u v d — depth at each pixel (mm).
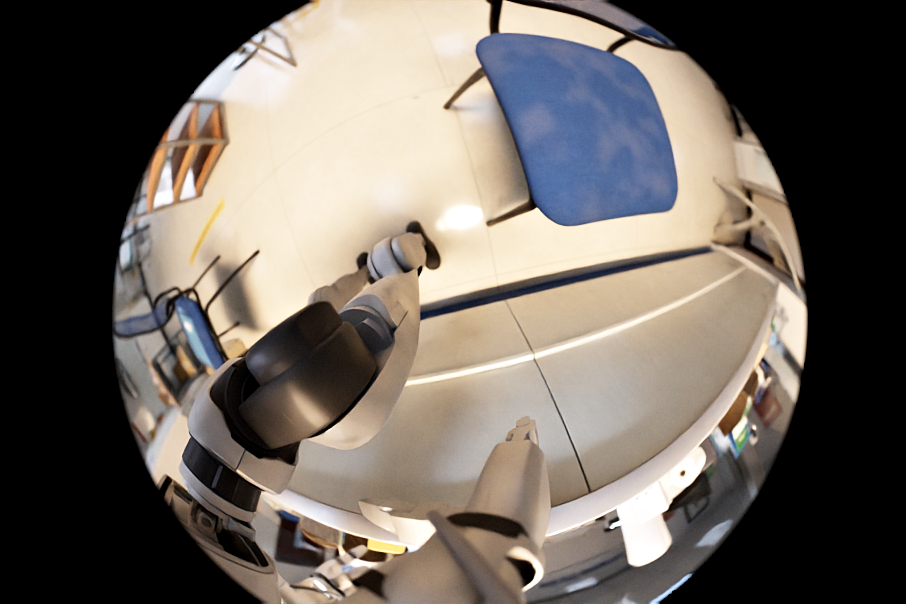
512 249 735
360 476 265
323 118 386
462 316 645
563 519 137
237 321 805
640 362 312
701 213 541
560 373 374
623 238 701
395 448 315
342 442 106
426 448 307
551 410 311
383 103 404
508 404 351
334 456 304
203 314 335
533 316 547
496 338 509
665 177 194
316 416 90
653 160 180
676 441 137
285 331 86
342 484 247
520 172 581
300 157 456
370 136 474
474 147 532
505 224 684
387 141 495
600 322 442
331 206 594
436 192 614
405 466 280
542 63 113
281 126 339
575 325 464
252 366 76
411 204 630
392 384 150
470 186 608
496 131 497
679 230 640
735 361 141
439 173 578
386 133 477
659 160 176
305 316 100
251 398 75
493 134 504
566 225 286
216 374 75
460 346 518
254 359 75
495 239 713
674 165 174
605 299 516
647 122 134
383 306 200
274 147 388
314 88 278
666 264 582
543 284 796
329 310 124
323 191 557
